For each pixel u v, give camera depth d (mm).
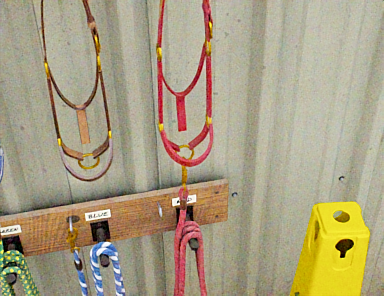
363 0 1293
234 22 1262
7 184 1359
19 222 1408
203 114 1397
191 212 1512
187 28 1246
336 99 1453
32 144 1344
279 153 1531
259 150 1464
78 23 1179
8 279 1348
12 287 1479
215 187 1479
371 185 1691
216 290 1831
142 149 1381
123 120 1338
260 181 1533
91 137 1362
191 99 1362
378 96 1446
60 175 1413
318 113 1475
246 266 1754
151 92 1327
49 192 1440
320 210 1316
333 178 1635
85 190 1465
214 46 1283
